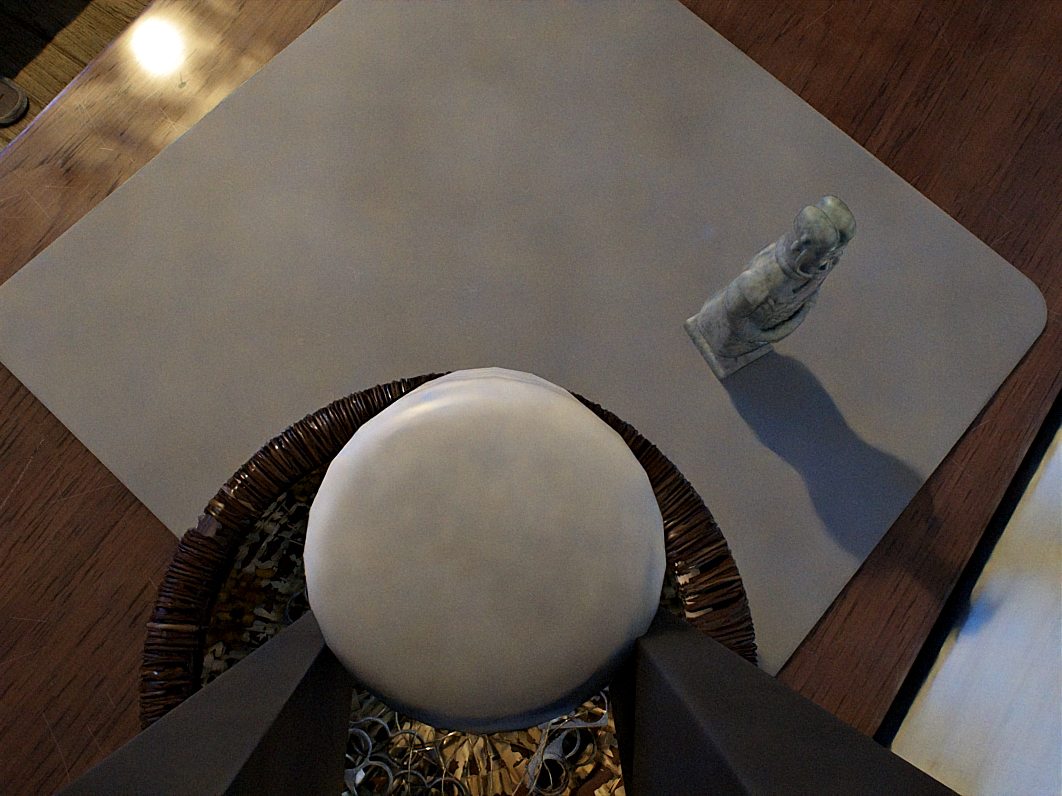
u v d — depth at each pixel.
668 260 0.378
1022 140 0.407
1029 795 0.256
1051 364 0.379
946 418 0.367
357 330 0.362
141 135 0.381
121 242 0.365
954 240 0.389
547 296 0.371
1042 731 0.268
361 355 0.359
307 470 0.264
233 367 0.354
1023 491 0.376
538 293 0.371
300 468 0.263
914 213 0.391
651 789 0.105
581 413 0.110
